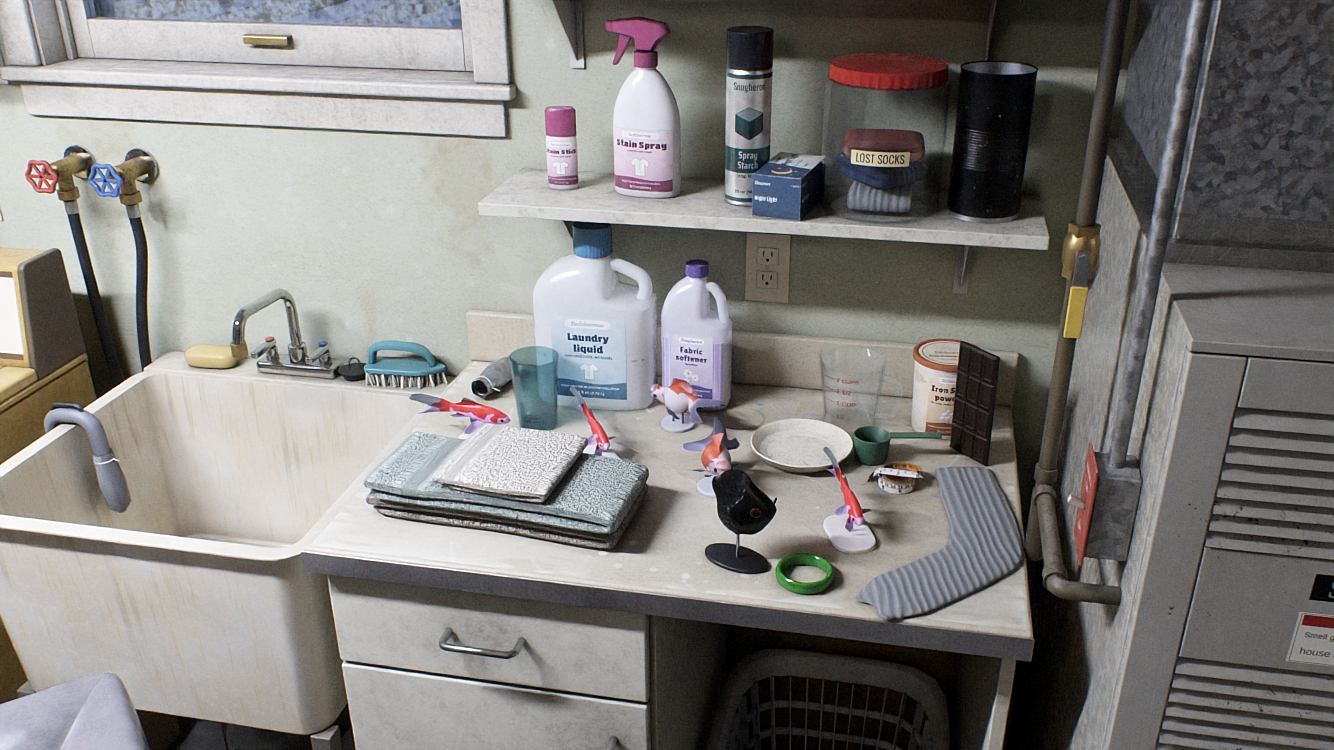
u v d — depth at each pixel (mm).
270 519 2170
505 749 1619
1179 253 1222
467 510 1524
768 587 1431
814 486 1649
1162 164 1079
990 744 1468
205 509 2192
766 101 1630
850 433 1791
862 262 1835
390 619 1557
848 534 1525
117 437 2014
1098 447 1479
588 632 1497
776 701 2173
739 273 1886
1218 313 1102
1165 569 1150
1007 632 1352
